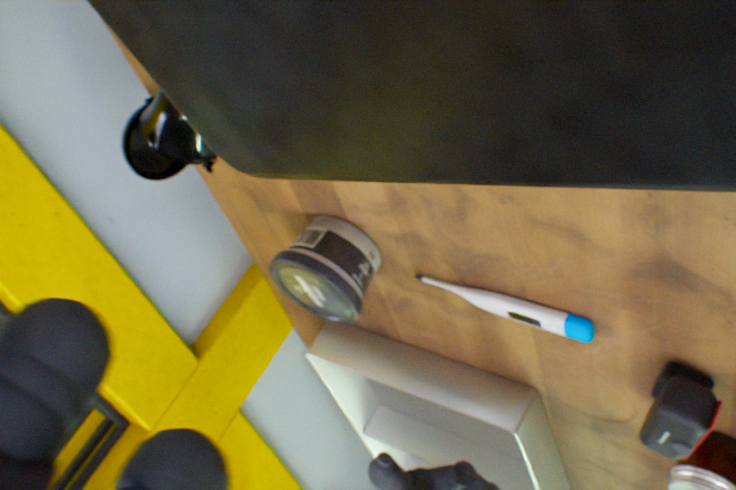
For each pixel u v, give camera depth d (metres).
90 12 0.657
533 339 0.577
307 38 0.329
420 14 0.287
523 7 0.262
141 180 0.743
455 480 0.470
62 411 0.099
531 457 0.654
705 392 0.483
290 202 0.603
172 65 0.399
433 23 0.287
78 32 0.653
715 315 0.452
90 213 0.705
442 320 0.628
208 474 0.103
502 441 0.749
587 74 0.270
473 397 0.646
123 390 0.759
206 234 0.832
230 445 0.918
